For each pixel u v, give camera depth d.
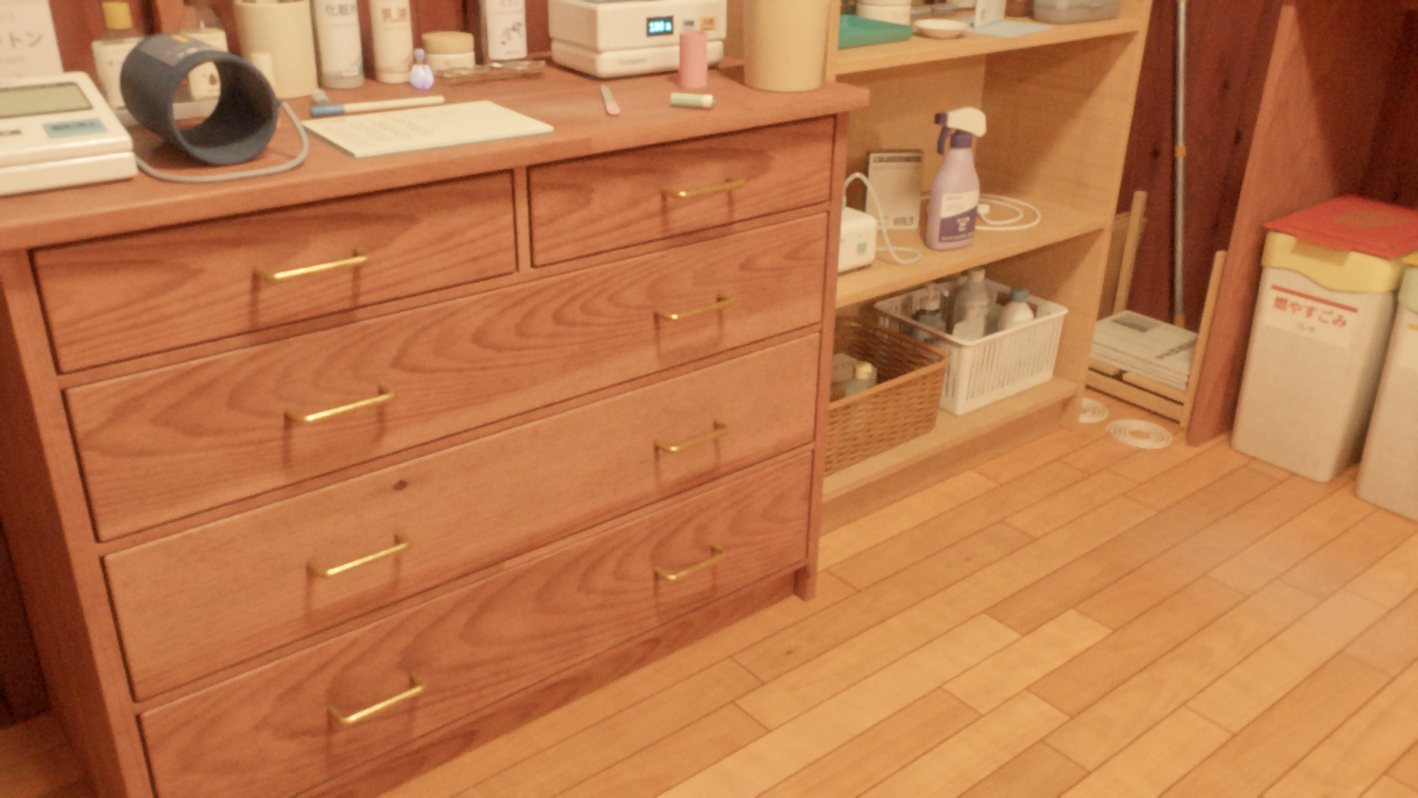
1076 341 2.282
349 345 1.174
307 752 1.312
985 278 2.411
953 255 1.949
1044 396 2.252
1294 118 2.084
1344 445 2.162
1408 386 2.008
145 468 1.087
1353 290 2.029
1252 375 2.214
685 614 1.643
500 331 1.282
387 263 1.170
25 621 1.493
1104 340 2.501
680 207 1.383
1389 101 2.278
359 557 1.267
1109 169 2.133
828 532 1.990
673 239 1.395
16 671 1.508
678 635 1.685
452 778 1.461
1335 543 1.998
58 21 1.297
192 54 1.057
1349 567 1.934
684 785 1.459
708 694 1.612
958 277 2.457
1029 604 1.818
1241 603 1.835
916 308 2.403
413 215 1.170
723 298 1.458
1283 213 2.185
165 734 1.193
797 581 1.809
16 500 1.264
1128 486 2.154
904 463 2.020
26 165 0.982
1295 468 2.204
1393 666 1.706
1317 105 2.122
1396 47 2.242
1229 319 2.195
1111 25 1.965
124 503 1.086
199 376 1.089
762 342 1.553
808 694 1.617
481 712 1.460
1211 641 1.747
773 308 1.541
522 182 1.238
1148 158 2.686
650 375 1.448
